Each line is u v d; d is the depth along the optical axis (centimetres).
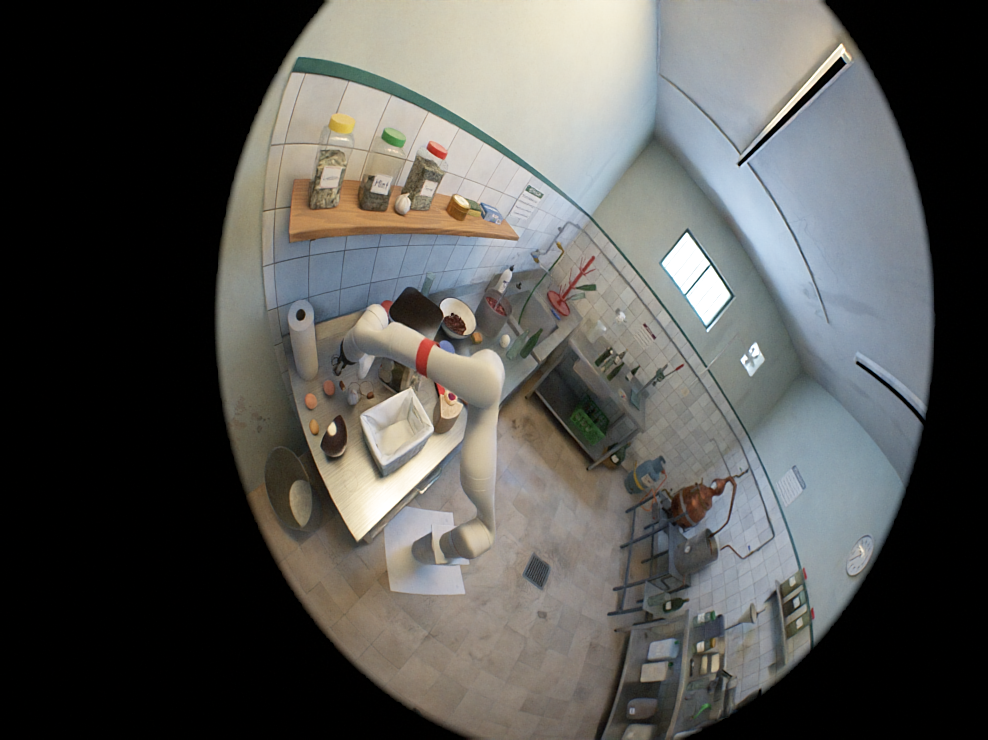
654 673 53.6
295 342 28.2
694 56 74.0
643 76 108.8
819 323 116.3
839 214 49.4
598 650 86.4
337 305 52.4
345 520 26.7
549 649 75.1
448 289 118.8
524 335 162.0
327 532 36.1
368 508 36.2
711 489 171.8
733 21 34.6
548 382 265.8
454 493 127.1
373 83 23.2
